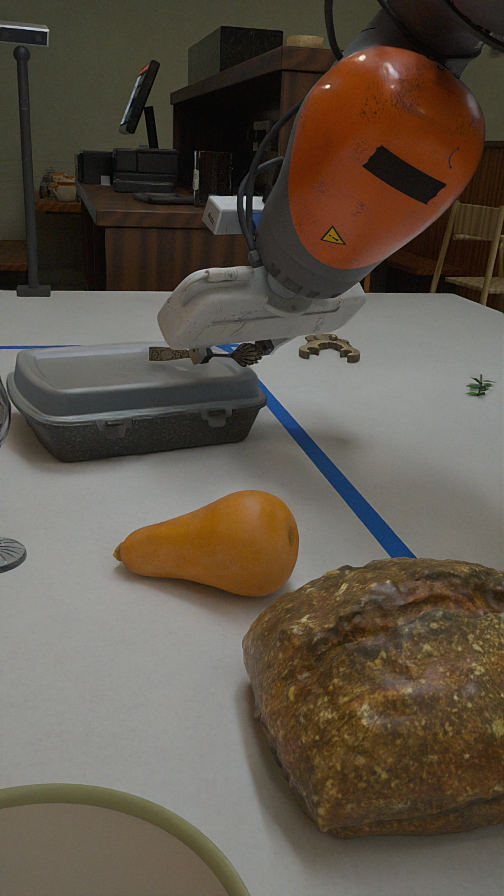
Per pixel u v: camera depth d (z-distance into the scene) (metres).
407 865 0.323
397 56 0.523
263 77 1.836
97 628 0.472
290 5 4.852
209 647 0.459
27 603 0.495
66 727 0.391
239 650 0.458
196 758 0.375
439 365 1.116
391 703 0.316
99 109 4.810
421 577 0.364
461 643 0.331
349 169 0.538
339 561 0.563
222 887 0.173
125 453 0.730
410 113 0.509
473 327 1.383
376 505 0.657
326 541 0.592
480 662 0.326
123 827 0.192
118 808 0.191
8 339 1.150
